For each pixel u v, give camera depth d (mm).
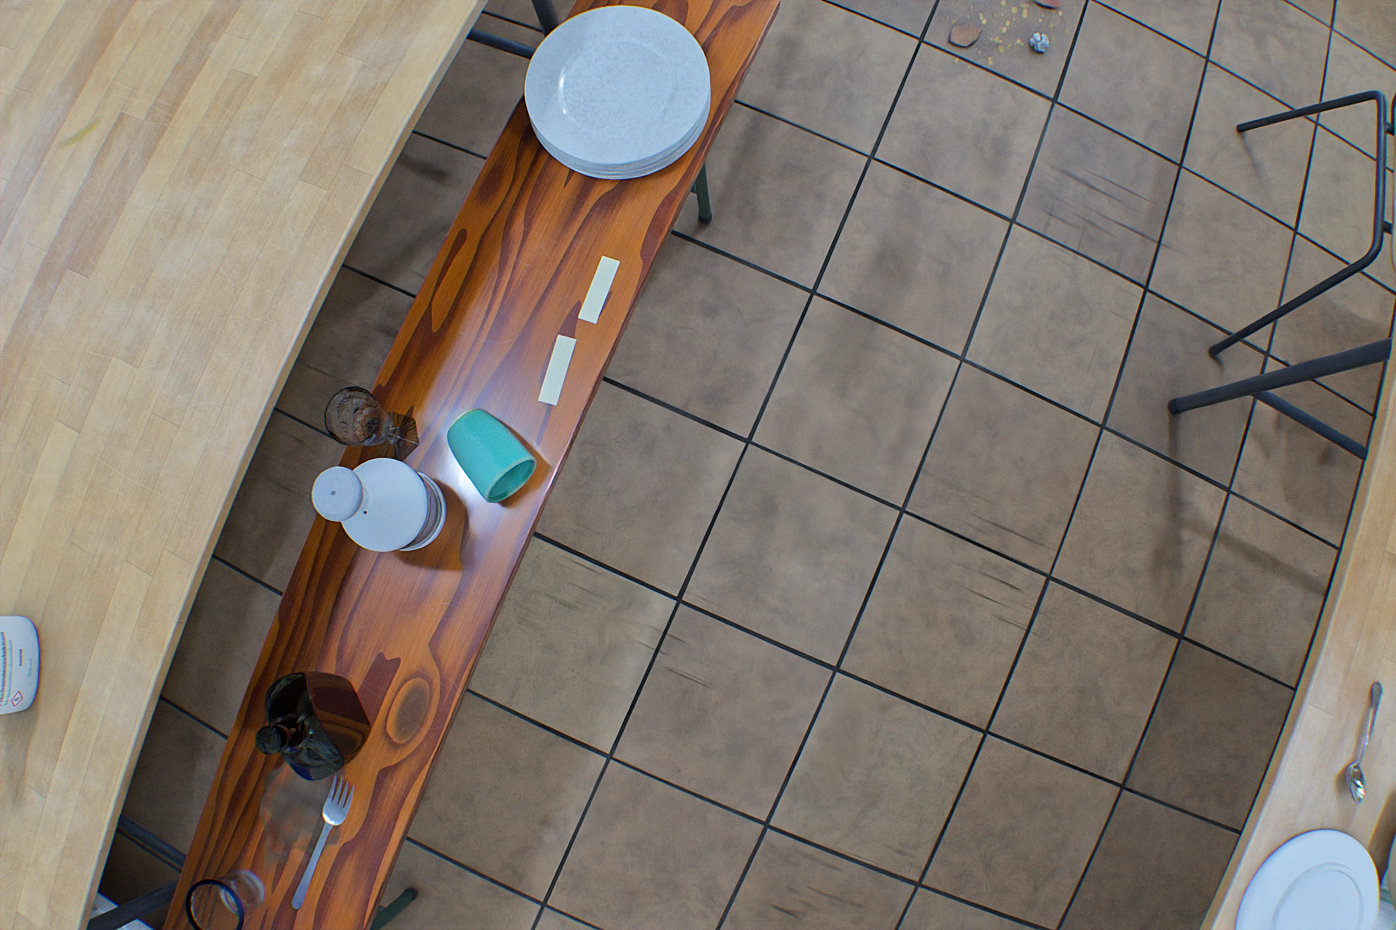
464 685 1109
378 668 1109
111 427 862
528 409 1150
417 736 1099
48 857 804
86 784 815
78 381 867
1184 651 1570
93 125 904
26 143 903
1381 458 867
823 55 1706
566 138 1133
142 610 839
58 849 805
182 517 851
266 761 1092
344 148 899
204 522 850
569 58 1155
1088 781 1541
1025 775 1543
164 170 897
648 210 1183
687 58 1149
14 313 877
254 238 887
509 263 1173
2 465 856
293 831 1081
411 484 1011
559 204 1184
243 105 906
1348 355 1063
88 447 859
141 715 826
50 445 859
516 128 1197
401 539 1009
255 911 1066
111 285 881
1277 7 1746
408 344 1160
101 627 836
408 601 1120
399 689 1106
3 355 871
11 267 884
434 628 1116
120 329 875
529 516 1134
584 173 1167
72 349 872
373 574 1123
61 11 926
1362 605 847
